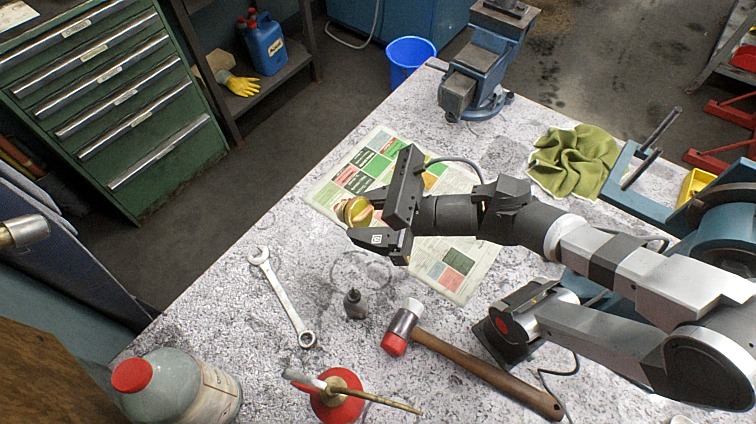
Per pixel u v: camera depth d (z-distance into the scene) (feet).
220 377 1.803
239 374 2.110
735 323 0.925
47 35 3.783
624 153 2.036
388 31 7.676
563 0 9.244
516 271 2.421
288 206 2.681
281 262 2.459
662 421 1.985
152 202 5.933
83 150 4.647
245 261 2.464
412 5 6.919
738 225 1.337
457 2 7.262
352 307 2.125
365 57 8.150
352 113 7.285
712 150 6.332
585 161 2.801
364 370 2.119
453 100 2.835
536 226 1.403
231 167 6.617
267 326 2.247
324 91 7.605
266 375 2.107
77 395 1.399
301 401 2.039
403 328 2.111
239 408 2.023
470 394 2.054
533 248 1.436
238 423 1.986
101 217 6.100
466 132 3.039
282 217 2.635
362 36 8.530
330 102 7.442
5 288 2.187
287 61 7.070
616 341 1.314
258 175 6.525
